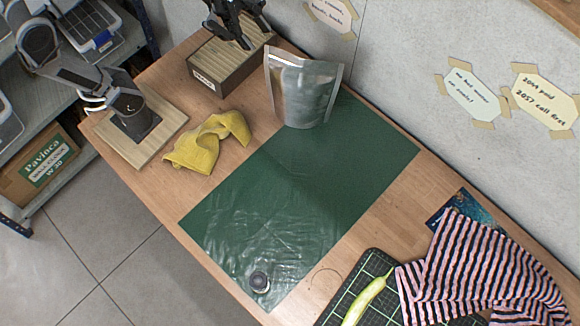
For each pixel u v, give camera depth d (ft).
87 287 5.465
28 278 5.466
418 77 2.754
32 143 4.962
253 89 3.353
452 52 2.381
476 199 3.006
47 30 1.879
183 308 5.406
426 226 2.921
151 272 5.588
